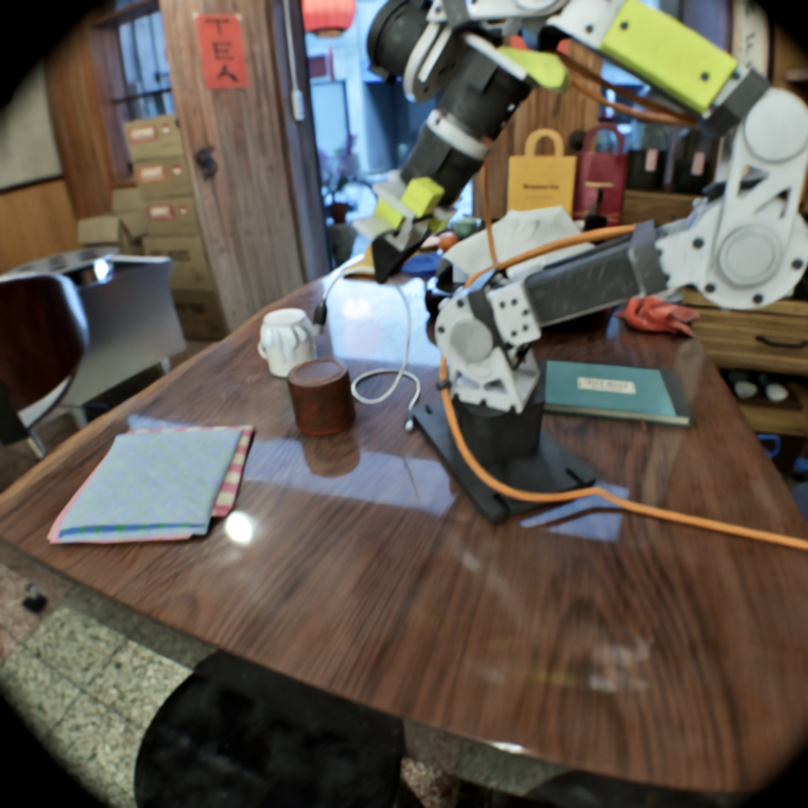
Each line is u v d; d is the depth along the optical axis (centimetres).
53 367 102.1
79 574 37.2
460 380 47.9
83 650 105.1
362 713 29.4
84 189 300.3
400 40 32.7
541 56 30.6
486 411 44.4
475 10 28.8
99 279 169.9
